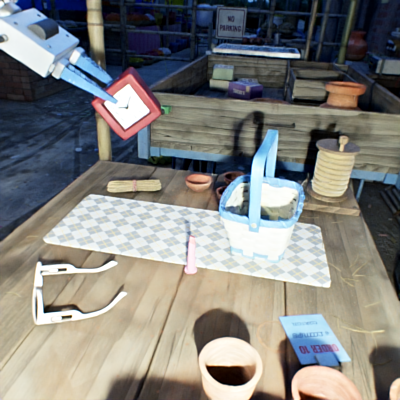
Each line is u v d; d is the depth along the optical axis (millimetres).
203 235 820
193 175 1043
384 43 4197
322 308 638
